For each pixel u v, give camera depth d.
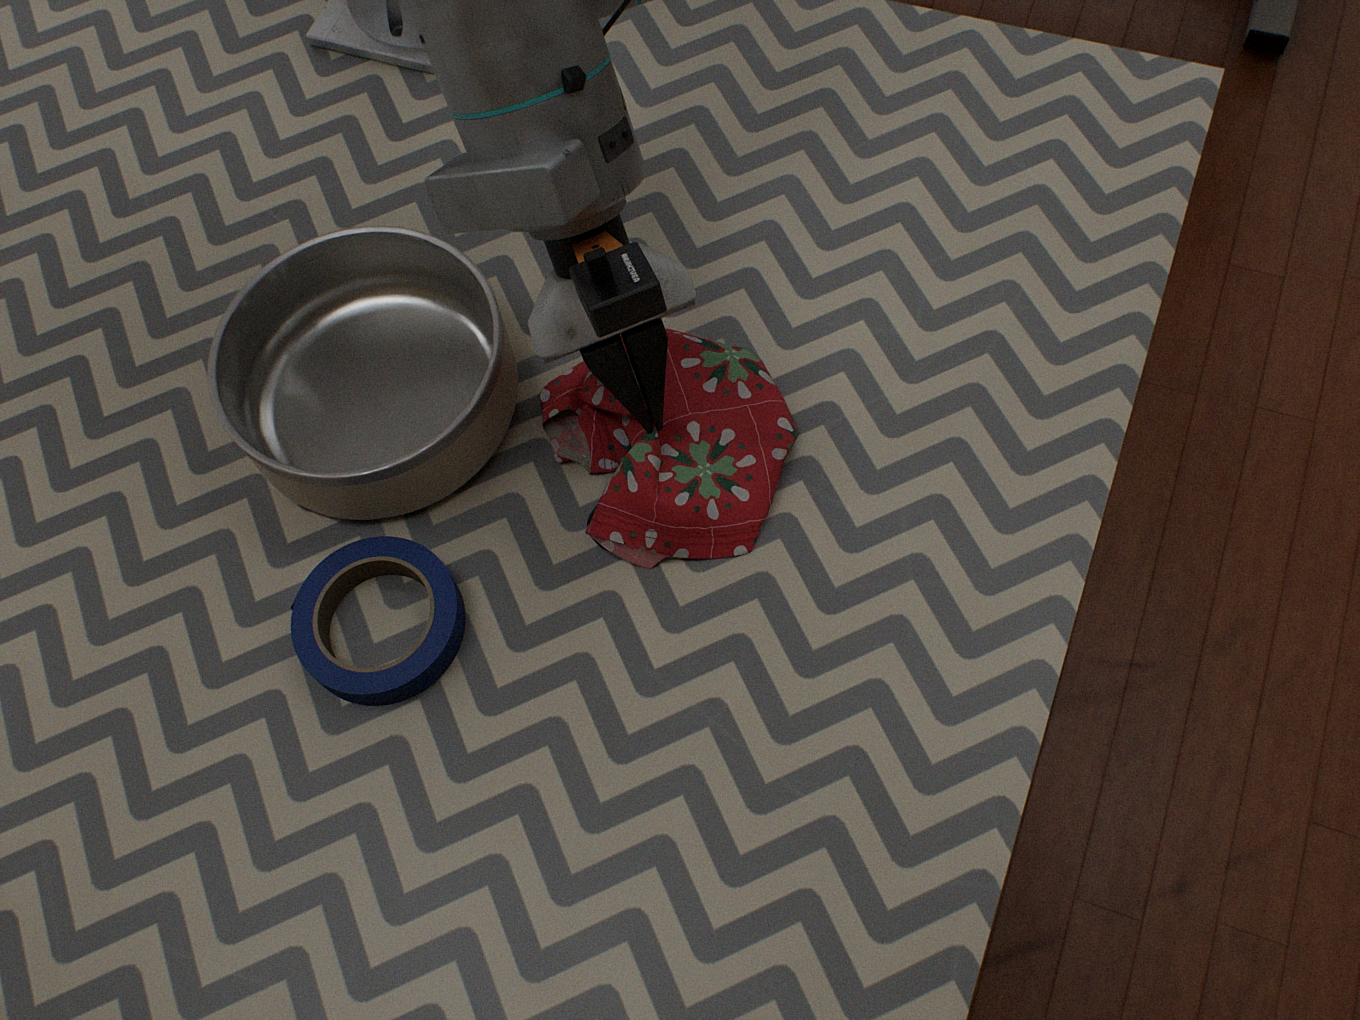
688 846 0.783
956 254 0.954
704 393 0.890
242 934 0.783
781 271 0.961
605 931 0.765
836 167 1.000
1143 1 2.012
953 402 0.900
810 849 0.776
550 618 0.856
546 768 0.812
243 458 0.931
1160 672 1.547
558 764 0.812
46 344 0.992
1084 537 0.848
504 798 0.806
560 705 0.829
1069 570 0.839
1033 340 0.917
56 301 1.009
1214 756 1.498
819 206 0.985
